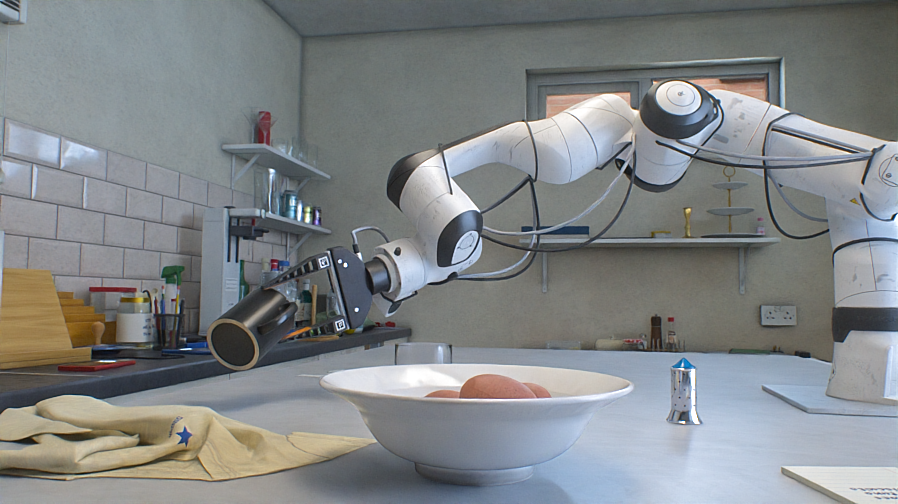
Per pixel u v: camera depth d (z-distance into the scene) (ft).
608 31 11.273
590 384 2.247
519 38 11.537
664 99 3.558
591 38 11.317
